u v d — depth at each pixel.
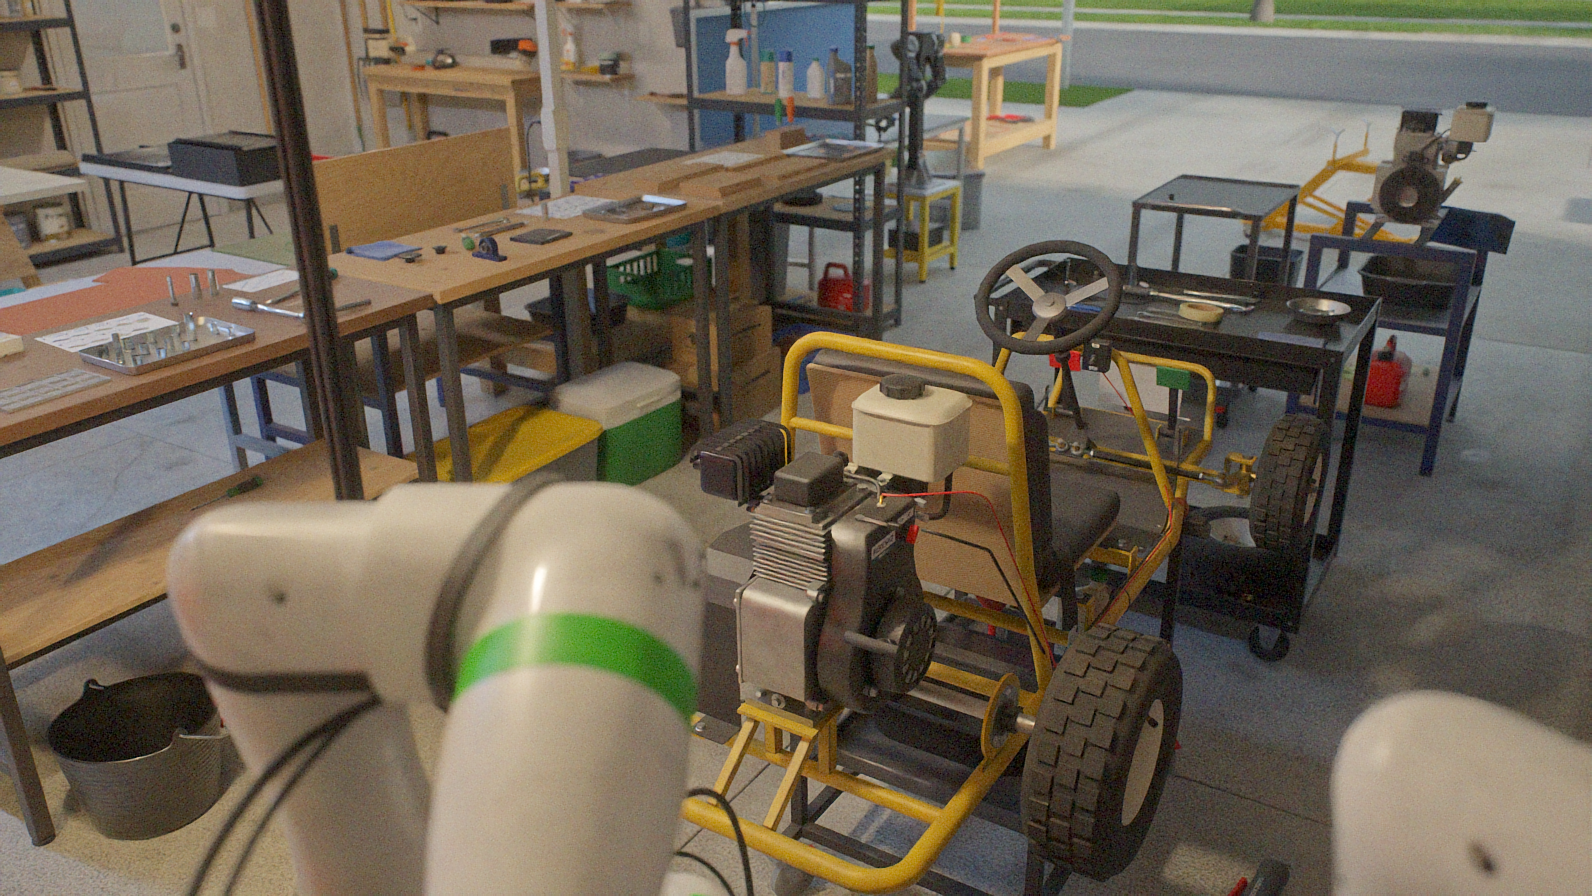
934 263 6.952
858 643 1.578
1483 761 0.502
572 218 3.947
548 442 3.853
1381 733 0.528
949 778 2.317
